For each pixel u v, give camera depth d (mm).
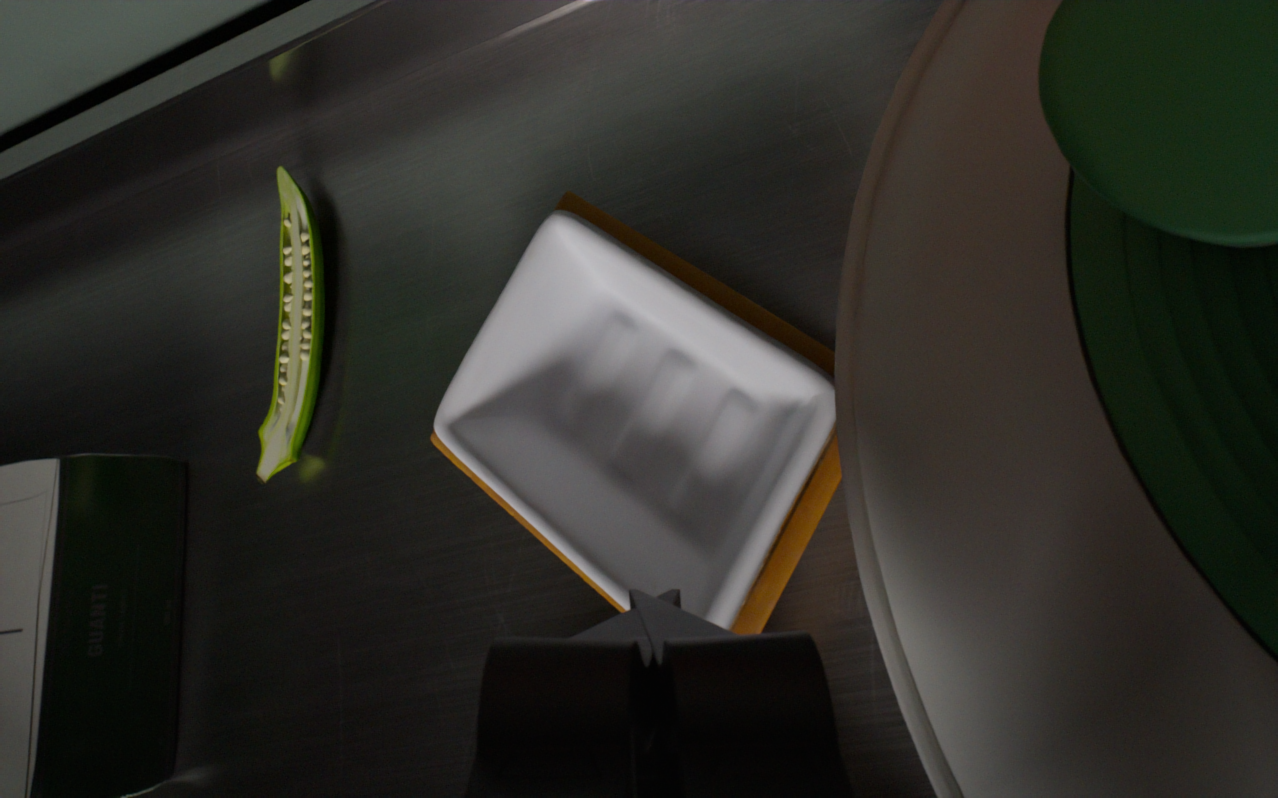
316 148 500
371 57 465
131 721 410
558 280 369
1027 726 159
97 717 399
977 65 196
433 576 394
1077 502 162
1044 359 170
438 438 373
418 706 380
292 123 508
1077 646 157
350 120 495
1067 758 154
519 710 139
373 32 447
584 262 370
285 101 487
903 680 179
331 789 385
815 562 333
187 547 455
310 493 434
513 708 140
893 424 187
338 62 464
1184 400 157
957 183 189
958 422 176
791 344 323
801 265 367
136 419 496
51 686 389
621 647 145
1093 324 167
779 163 384
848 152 373
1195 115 136
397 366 435
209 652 431
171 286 515
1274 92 133
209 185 527
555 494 339
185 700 429
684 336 351
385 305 448
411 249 452
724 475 333
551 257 367
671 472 342
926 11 377
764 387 329
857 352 202
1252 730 143
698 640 146
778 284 369
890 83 374
